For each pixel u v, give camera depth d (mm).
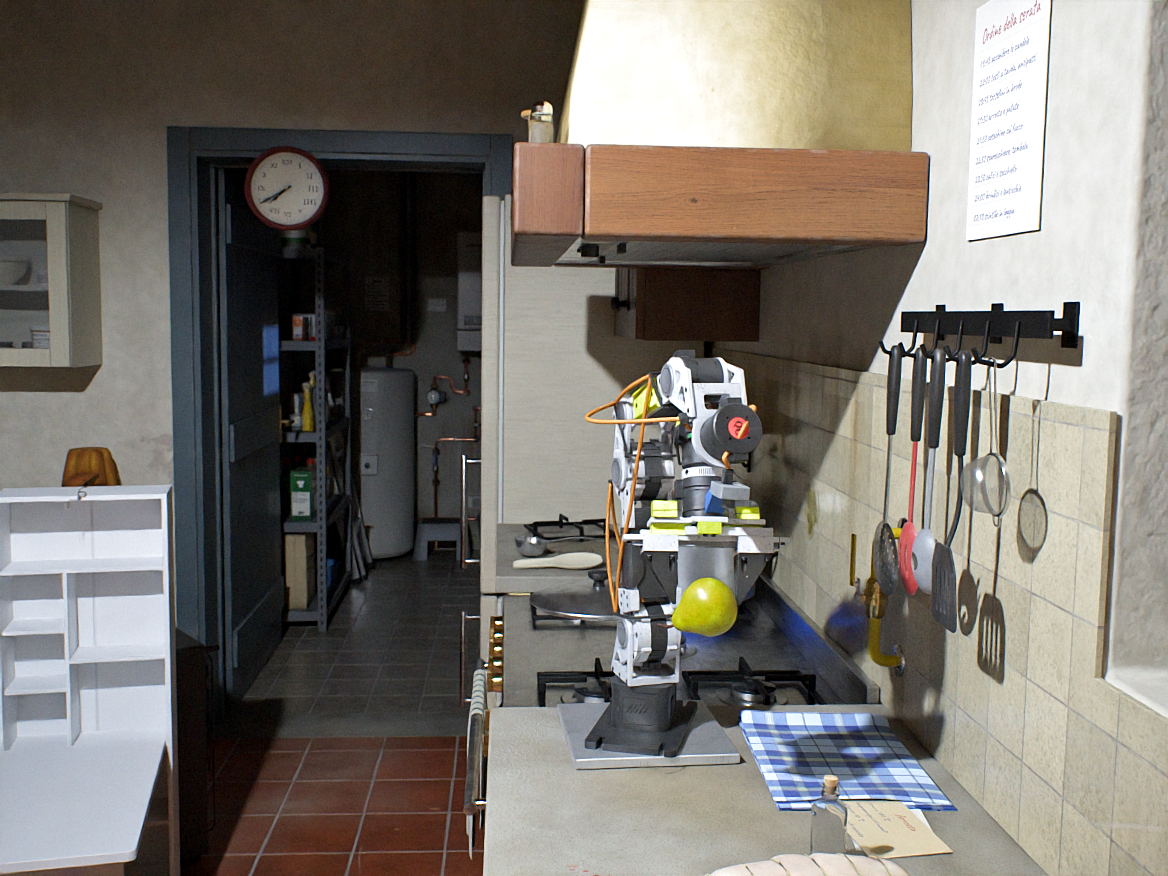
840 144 1750
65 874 2095
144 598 2736
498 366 3379
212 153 3925
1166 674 1185
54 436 3984
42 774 2430
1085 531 1206
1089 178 1221
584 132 1725
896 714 1781
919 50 1729
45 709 2705
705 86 1733
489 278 3348
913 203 1680
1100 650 1184
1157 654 1188
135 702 2754
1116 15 1169
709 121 1736
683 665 2181
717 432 1352
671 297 2788
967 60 1548
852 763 1586
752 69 1739
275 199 3928
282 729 4217
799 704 1970
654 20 1734
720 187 1660
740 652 2271
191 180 3929
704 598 1377
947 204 1614
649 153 1649
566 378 3391
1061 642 1256
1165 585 1181
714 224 1664
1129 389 1159
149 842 2793
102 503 2692
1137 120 1136
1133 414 1161
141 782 2396
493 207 3329
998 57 1440
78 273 3736
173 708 2698
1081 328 1236
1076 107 1250
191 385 3980
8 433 3973
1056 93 1296
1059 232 1286
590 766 1564
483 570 3431
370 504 6922
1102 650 1184
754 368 2819
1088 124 1224
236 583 4425
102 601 2713
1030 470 1333
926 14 1701
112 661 2732
